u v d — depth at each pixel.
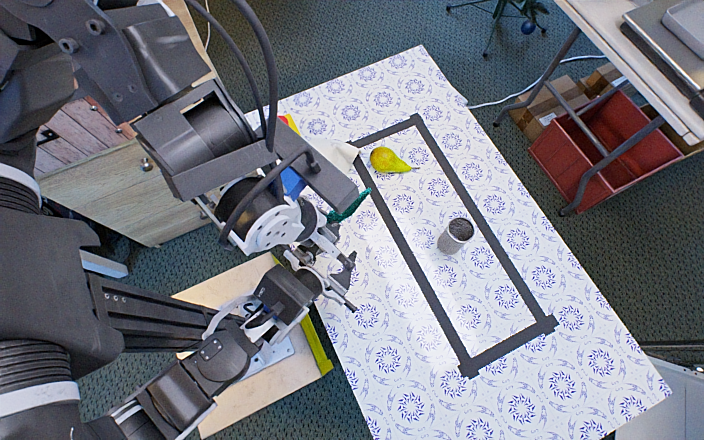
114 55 0.232
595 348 0.687
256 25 0.236
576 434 0.637
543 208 1.552
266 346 0.912
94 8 0.218
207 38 1.914
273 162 0.319
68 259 0.319
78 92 0.724
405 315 0.712
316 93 0.904
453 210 0.789
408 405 0.656
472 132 0.859
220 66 1.846
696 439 1.029
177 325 0.544
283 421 1.278
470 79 1.799
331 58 1.856
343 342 0.696
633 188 1.580
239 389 0.887
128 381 1.330
